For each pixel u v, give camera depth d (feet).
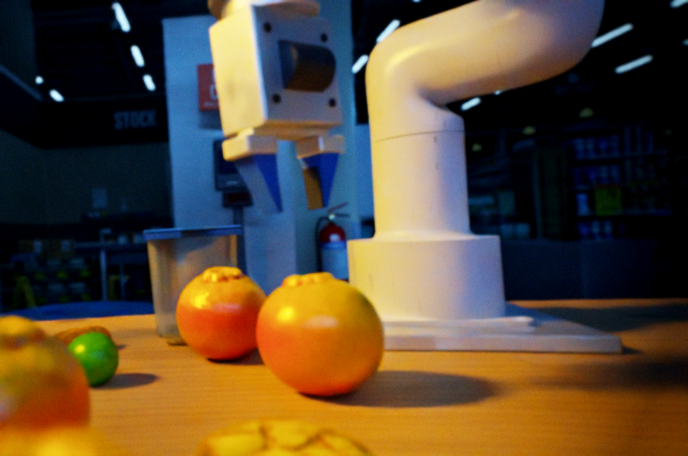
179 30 7.576
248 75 1.109
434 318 1.623
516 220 25.861
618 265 13.501
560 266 13.501
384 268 1.696
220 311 1.396
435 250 1.621
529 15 1.496
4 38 25.267
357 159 10.386
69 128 28.933
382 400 1.117
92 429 1.036
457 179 1.705
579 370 1.312
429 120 1.693
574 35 1.489
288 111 1.128
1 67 24.123
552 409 1.061
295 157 10.363
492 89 1.652
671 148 33.348
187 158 7.563
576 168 27.059
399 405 1.086
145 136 28.726
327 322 1.063
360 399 1.126
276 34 1.130
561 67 1.548
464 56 1.606
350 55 10.324
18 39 27.115
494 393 1.151
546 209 26.106
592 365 1.353
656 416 1.032
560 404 1.087
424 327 1.612
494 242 1.666
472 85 1.647
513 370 1.315
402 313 1.664
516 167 27.437
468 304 1.616
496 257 1.670
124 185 28.872
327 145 1.238
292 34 1.161
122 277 14.133
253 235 7.511
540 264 13.885
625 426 0.984
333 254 9.770
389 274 1.686
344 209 10.312
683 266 17.045
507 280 14.622
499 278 1.676
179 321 1.477
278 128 1.166
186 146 7.564
